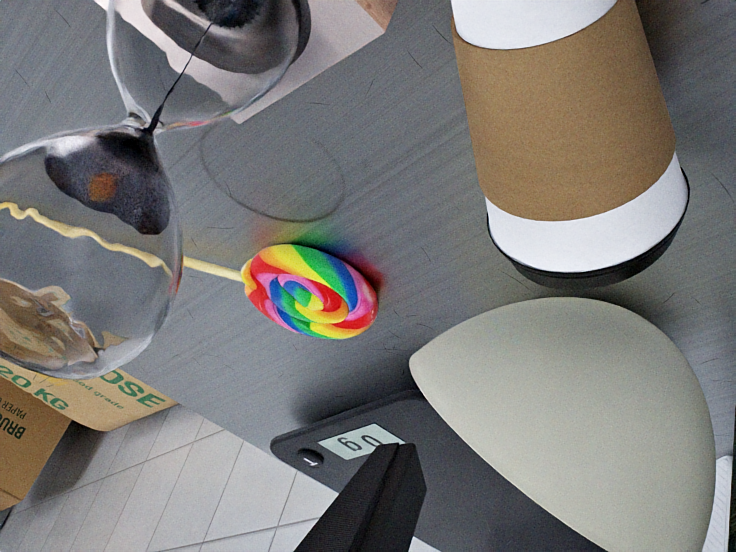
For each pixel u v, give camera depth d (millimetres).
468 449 504
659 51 282
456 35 250
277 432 607
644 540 318
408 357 478
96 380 1550
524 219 273
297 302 444
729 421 440
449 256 397
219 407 601
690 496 332
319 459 571
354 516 90
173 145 390
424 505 589
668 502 324
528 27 230
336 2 277
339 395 536
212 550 1198
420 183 364
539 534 574
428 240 393
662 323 393
